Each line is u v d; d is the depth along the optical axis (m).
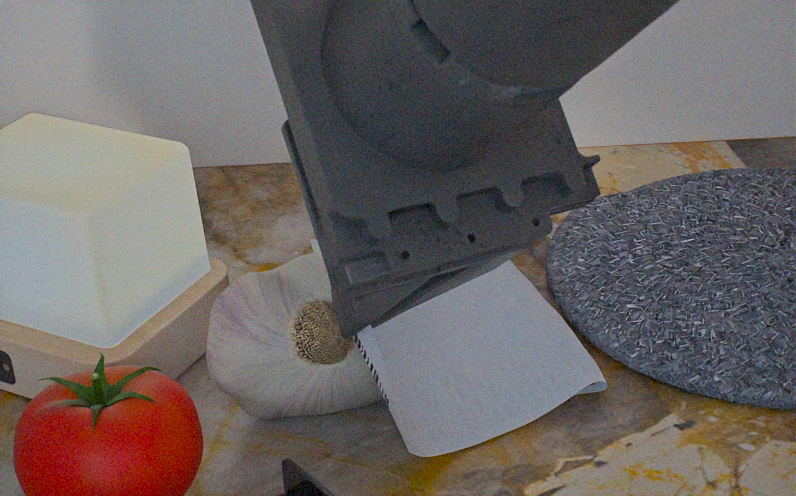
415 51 0.334
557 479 0.475
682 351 0.523
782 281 0.562
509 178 0.388
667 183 0.638
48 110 0.673
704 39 0.664
